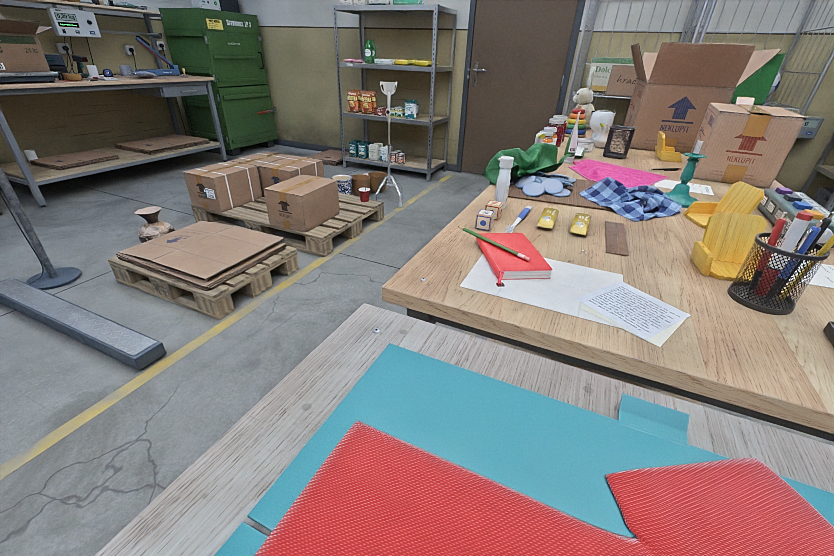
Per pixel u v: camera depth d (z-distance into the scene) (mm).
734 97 2640
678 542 282
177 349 1713
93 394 1480
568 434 365
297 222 2482
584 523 294
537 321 532
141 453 1274
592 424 376
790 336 522
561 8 3392
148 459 1256
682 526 292
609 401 412
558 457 344
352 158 4381
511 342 588
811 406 416
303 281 2249
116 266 2098
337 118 4822
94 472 1213
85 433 1332
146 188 3590
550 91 3713
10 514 1099
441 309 568
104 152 3687
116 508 1122
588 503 309
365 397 396
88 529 1072
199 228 2375
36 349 1683
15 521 1084
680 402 414
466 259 687
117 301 2014
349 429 356
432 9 3353
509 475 328
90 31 3489
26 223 1996
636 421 380
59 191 3437
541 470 333
